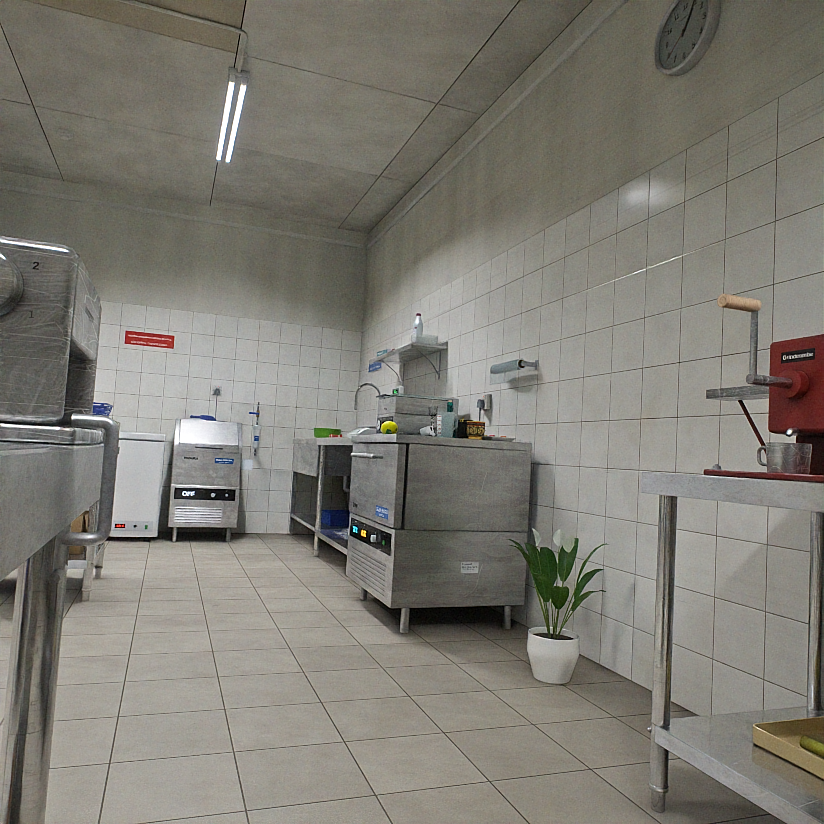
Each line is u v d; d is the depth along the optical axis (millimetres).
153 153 5148
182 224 6133
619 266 2820
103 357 5864
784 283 2042
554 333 3266
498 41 3524
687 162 2482
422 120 4401
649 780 1606
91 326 567
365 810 1517
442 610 3542
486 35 3480
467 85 3957
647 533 2532
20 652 617
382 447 3251
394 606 2997
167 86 4164
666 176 2585
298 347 6451
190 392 6099
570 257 3183
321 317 6540
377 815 1499
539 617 3198
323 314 6548
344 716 2048
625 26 2910
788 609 1944
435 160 4984
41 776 623
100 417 503
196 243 6168
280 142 4838
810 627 1790
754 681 2035
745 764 1410
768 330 2084
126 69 3999
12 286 420
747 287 2174
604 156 2984
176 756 1724
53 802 1475
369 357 6345
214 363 6180
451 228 4637
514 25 3387
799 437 1477
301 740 1862
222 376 6200
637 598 2557
